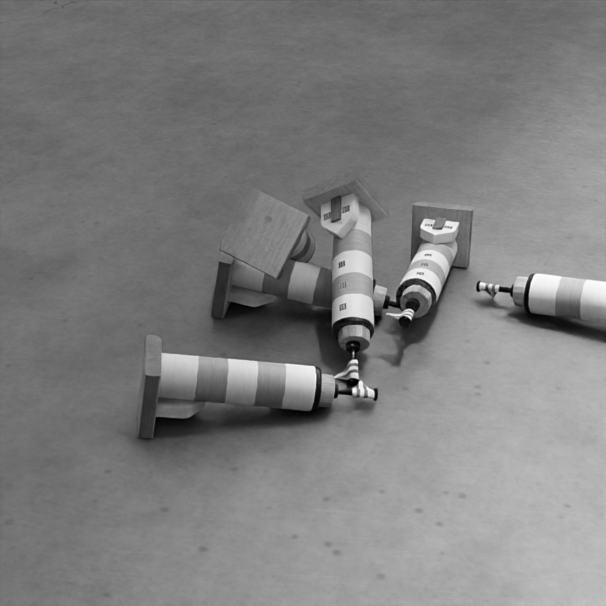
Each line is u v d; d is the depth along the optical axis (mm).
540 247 1123
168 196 1224
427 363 955
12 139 1355
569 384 928
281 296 1011
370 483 826
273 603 729
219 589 739
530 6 1778
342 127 1379
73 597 734
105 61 1580
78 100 1459
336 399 913
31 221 1177
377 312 1002
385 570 753
